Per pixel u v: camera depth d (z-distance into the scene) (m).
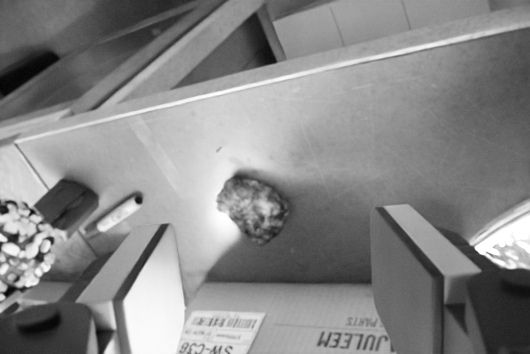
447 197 0.386
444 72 0.325
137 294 0.069
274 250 0.514
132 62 0.854
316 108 0.385
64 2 1.487
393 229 0.081
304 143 0.411
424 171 0.380
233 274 0.572
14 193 0.670
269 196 0.448
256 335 0.493
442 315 0.063
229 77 0.433
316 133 0.400
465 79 0.322
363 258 0.468
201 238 0.554
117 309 0.063
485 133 0.340
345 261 0.480
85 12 1.478
